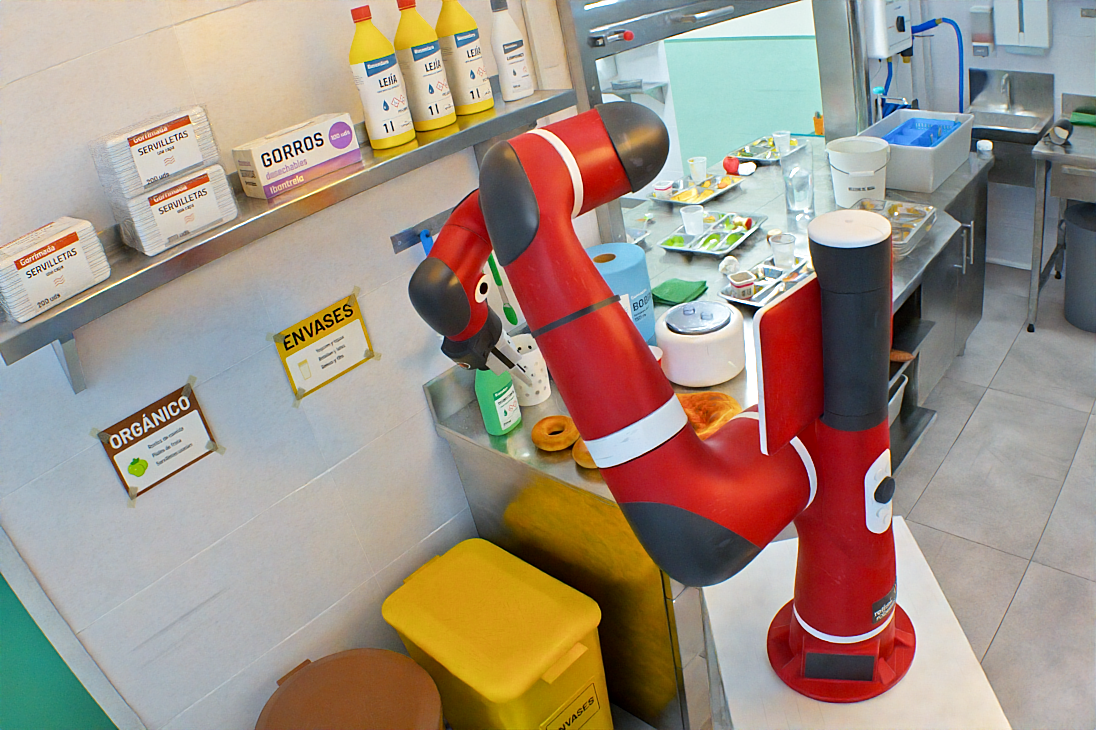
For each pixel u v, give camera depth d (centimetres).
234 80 131.2
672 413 77.6
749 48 435.1
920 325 242.7
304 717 140.4
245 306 143.3
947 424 280.3
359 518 173.0
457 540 196.2
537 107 152.1
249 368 146.6
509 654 148.8
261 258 143.6
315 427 160.1
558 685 153.5
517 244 76.2
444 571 173.9
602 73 504.0
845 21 287.8
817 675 94.5
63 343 102.0
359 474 170.6
